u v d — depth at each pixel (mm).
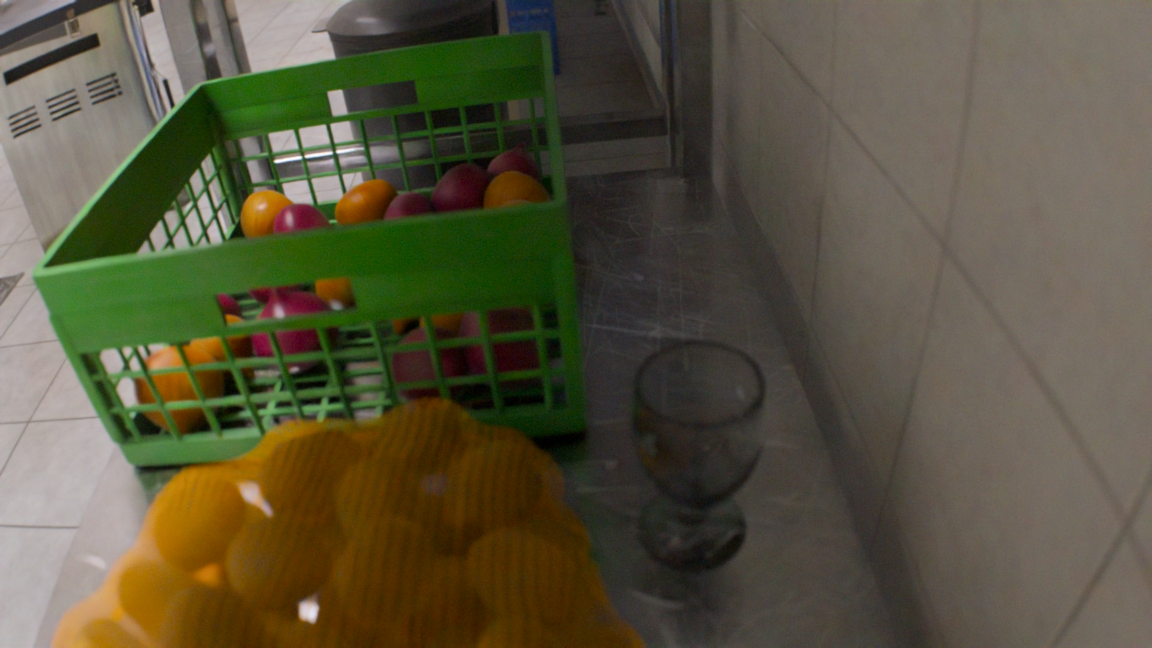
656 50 1225
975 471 387
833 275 607
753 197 850
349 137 1669
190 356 627
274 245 509
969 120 357
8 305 1280
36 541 818
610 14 2236
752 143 824
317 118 862
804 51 605
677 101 902
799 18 603
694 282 772
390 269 524
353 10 1053
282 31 2551
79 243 578
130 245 664
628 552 528
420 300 540
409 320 726
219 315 542
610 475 586
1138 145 224
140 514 592
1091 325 271
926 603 455
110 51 1275
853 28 492
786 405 624
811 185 638
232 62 935
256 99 843
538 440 623
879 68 461
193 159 805
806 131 632
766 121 755
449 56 826
